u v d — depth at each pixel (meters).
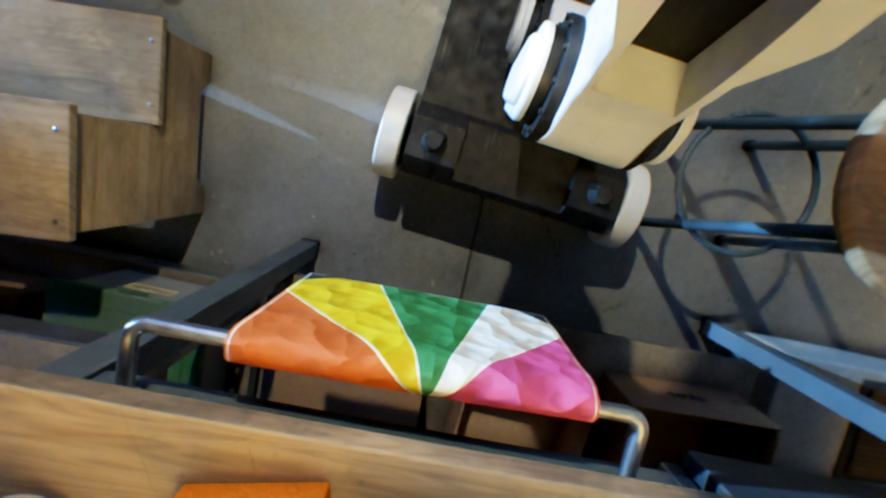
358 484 0.312
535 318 0.553
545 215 0.969
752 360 1.001
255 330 0.361
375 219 1.144
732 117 0.896
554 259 1.167
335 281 0.549
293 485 0.306
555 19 0.721
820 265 1.181
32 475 0.307
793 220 1.162
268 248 1.151
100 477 0.308
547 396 0.362
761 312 1.199
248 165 1.118
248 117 1.101
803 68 1.104
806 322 1.205
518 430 1.029
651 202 1.149
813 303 1.197
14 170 0.684
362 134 1.111
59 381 0.311
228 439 0.305
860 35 1.094
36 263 1.057
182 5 1.059
